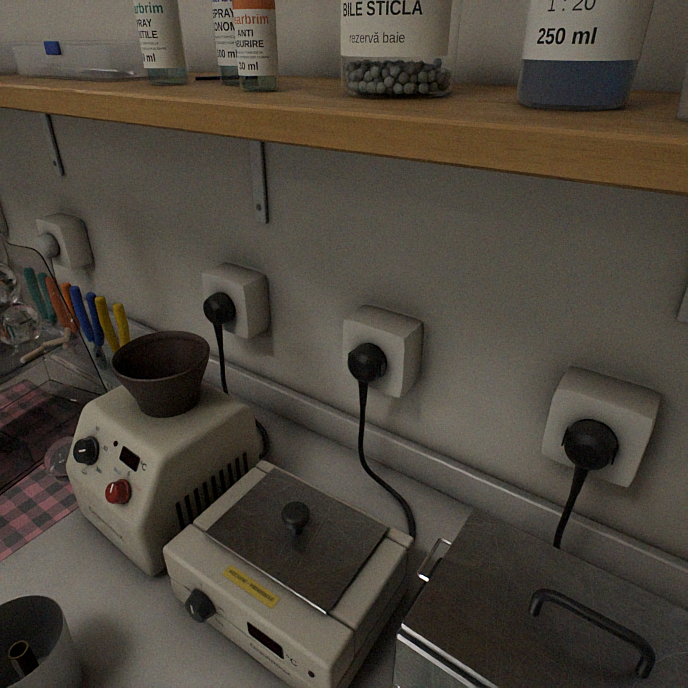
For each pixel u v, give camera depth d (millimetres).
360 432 636
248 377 813
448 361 597
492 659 345
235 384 841
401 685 393
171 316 898
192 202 743
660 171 217
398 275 588
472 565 406
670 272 429
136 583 561
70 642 449
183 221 772
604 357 490
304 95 372
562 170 239
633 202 424
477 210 503
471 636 359
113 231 895
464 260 533
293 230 652
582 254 463
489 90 395
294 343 740
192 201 742
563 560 408
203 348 589
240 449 605
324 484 683
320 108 305
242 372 822
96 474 561
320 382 742
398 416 679
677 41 367
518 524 615
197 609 476
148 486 516
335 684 428
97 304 812
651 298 446
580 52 270
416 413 659
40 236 919
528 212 476
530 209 474
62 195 944
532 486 600
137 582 562
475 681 343
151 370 605
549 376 531
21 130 934
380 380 606
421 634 360
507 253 503
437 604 379
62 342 718
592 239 454
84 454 552
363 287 625
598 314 477
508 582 393
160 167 752
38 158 940
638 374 478
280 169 624
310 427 772
